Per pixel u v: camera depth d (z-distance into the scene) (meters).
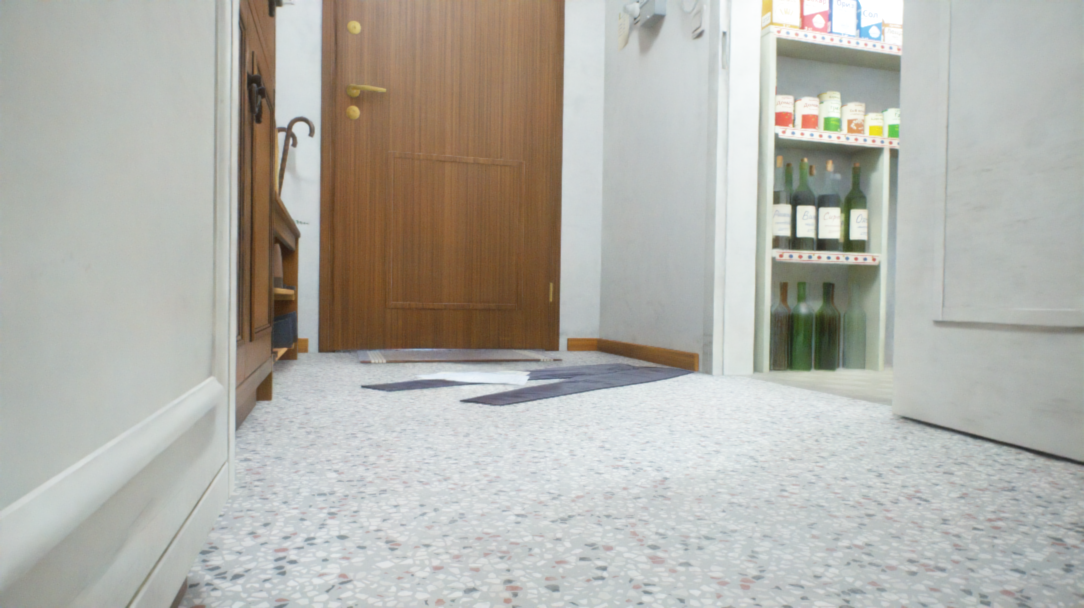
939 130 1.251
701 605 0.508
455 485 0.823
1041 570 0.587
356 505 0.738
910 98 1.336
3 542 0.160
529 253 2.940
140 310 0.283
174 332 0.343
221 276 0.453
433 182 2.818
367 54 2.733
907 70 1.346
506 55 2.893
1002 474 0.921
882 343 2.333
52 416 0.196
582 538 0.647
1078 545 0.650
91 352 0.227
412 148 2.791
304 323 2.713
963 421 1.191
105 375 0.241
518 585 0.538
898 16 2.540
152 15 0.296
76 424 0.214
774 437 1.150
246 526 0.665
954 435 1.194
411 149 2.790
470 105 2.854
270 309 1.331
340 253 2.720
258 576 0.547
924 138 1.296
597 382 1.825
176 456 0.350
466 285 2.866
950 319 1.218
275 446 1.019
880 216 2.331
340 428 1.166
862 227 2.309
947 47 1.234
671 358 2.366
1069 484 0.875
